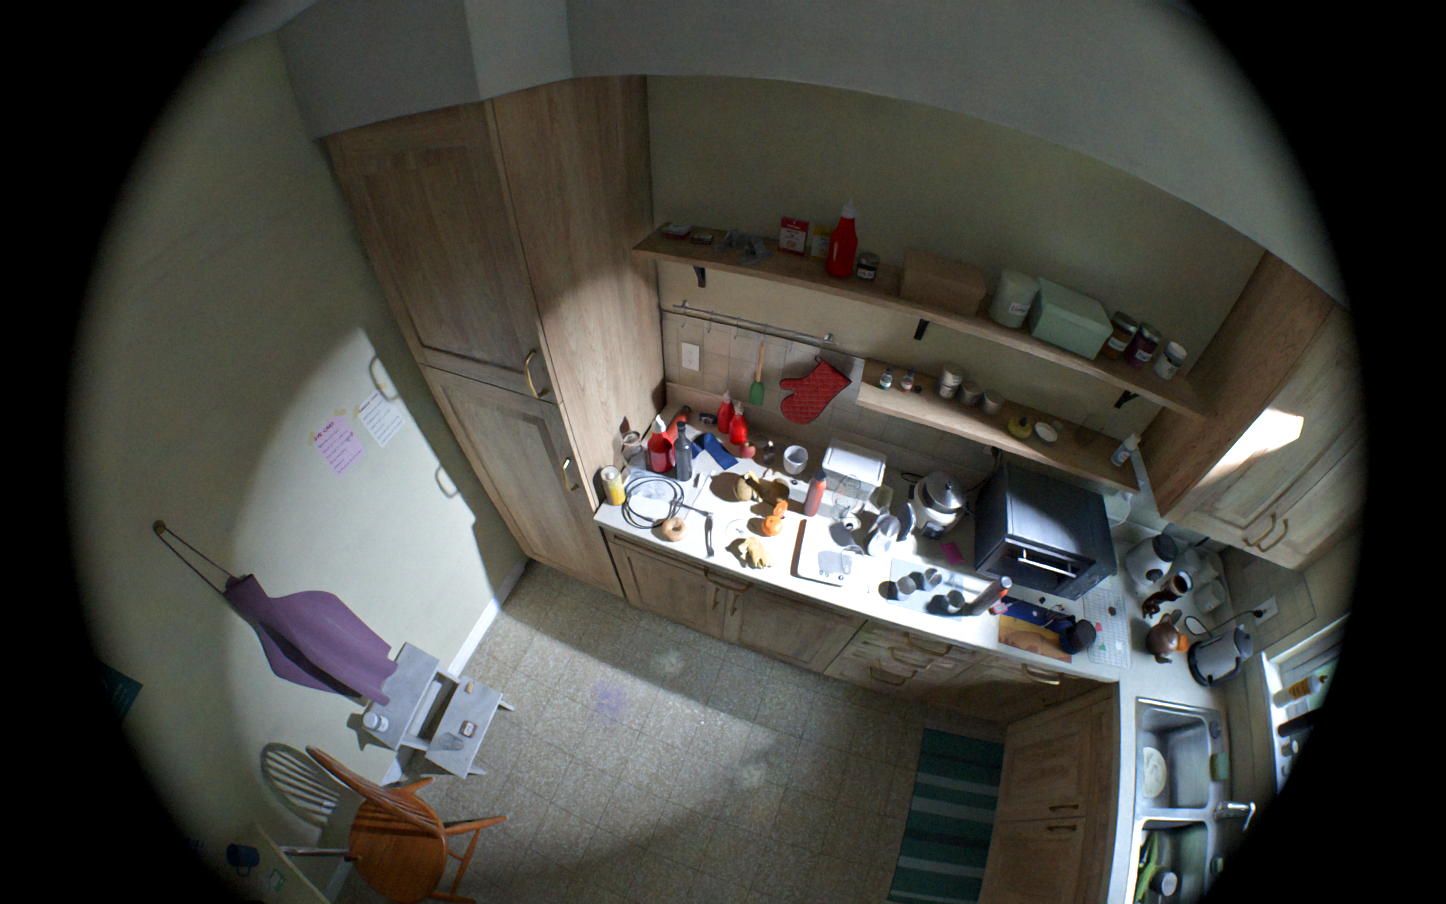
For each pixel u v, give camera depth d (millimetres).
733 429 1666
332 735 1211
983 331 969
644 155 1131
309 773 1094
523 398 1193
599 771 1708
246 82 511
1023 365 1192
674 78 976
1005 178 870
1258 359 652
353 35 511
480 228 818
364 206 867
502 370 1136
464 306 1006
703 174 1158
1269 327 613
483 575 2012
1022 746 1510
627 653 2072
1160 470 1008
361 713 1355
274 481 935
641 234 1273
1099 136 500
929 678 1575
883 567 1400
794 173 1072
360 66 562
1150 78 390
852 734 1826
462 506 1764
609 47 683
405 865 1049
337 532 1181
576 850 1476
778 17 569
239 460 820
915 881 1371
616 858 1468
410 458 1430
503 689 1914
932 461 1571
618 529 1488
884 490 1599
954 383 1225
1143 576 1275
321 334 979
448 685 1867
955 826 1509
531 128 725
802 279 1068
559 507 1619
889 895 1343
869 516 1528
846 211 972
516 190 759
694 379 1741
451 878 1318
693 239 1182
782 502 1496
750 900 1368
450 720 1584
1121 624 1215
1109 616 1239
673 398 1845
